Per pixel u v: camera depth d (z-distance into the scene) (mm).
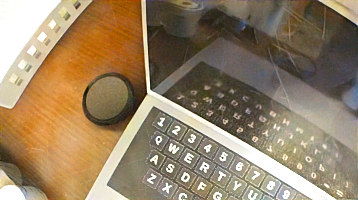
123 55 387
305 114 243
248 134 320
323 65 188
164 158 356
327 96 210
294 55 196
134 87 382
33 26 394
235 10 189
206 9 202
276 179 343
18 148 394
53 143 388
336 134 239
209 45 236
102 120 363
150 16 238
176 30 239
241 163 346
